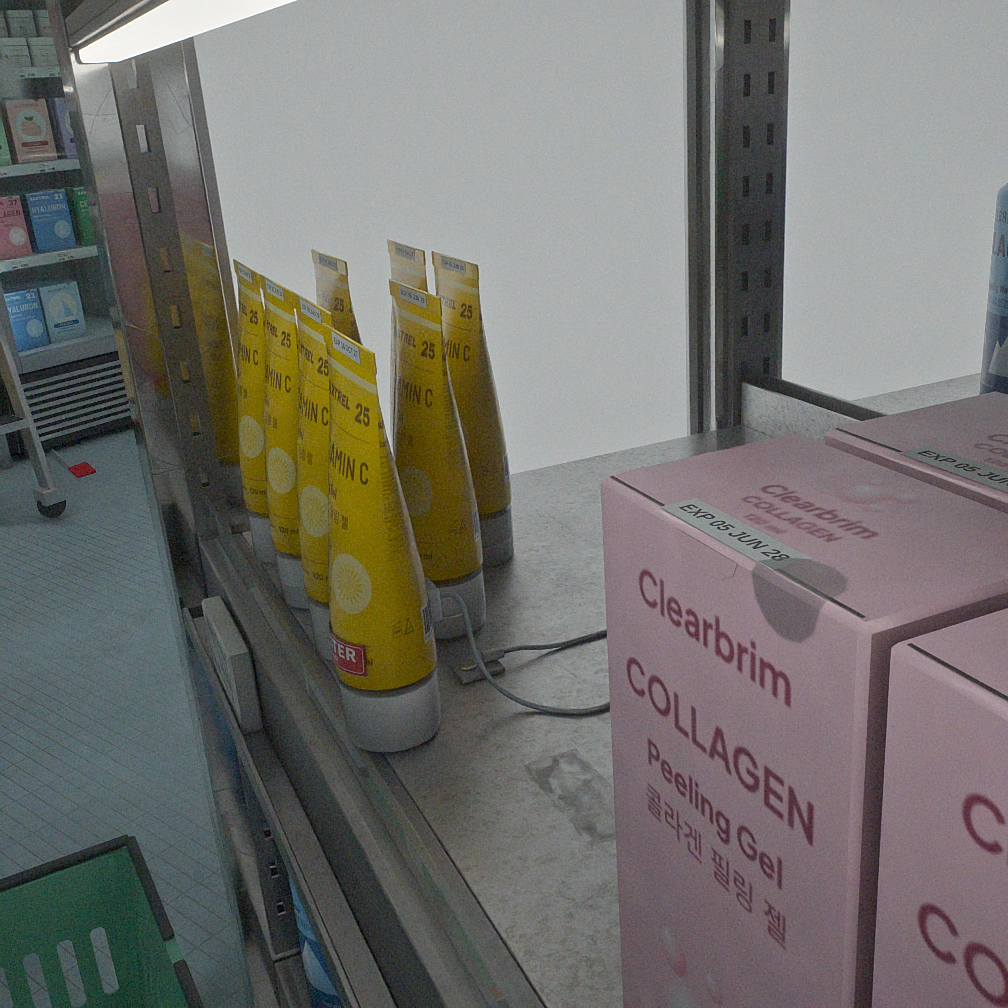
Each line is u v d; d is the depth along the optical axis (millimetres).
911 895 145
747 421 763
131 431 3630
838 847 158
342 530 395
